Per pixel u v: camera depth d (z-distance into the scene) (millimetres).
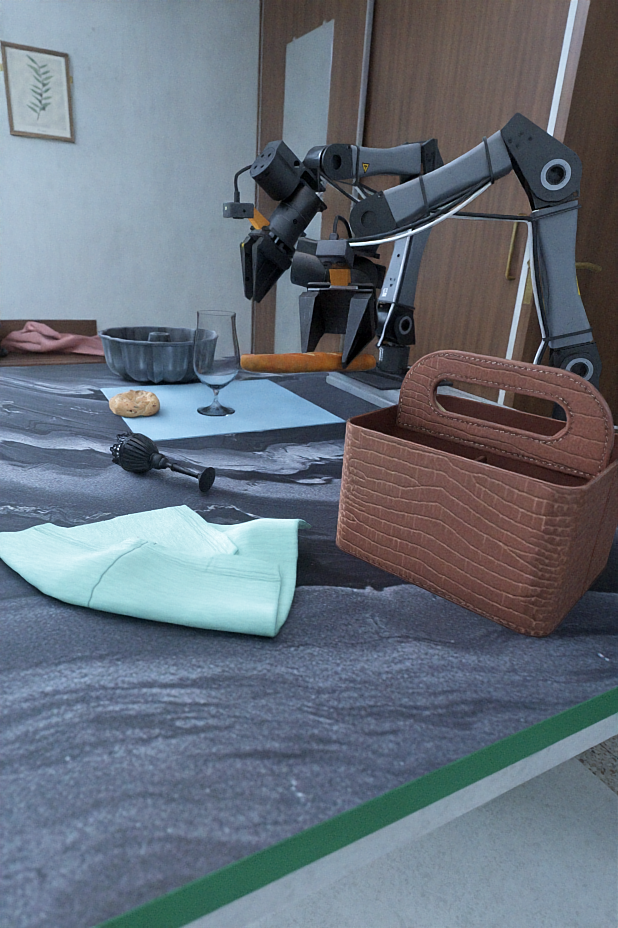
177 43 2839
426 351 2231
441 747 389
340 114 2469
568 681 457
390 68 2215
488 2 1787
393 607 537
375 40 2272
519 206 1778
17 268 2840
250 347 3569
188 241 3181
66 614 498
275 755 375
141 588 506
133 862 306
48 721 389
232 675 441
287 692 428
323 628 501
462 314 2042
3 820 323
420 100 2095
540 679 457
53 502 698
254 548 567
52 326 2971
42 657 446
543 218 793
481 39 1827
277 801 344
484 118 1854
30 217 2794
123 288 3103
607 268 1614
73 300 3007
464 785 396
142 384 1266
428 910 764
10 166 2689
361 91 2322
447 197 823
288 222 999
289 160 963
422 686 442
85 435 931
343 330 866
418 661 469
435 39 1996
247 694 423
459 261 2024
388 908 764
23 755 363
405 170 1096
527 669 468
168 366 1229
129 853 310
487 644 494
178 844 316
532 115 1700
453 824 882
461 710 421
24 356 2665
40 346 2671
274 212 1010
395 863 820
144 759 366
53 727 385
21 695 409
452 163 798
